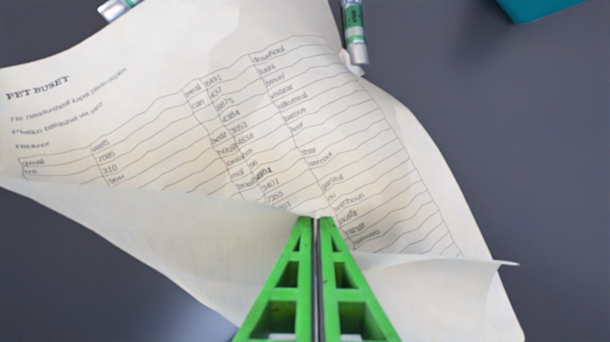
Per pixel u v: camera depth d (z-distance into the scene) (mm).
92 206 99
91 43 161
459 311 113
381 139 155
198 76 144
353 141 151
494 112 192
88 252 161
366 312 67
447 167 167
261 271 114
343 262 79
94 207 99
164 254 110
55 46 170
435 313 115
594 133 197
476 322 111
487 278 102
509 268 182
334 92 152
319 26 169
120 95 149
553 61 199
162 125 144
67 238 160
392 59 189
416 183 157
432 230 156
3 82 152
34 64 159
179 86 143
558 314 182
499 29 198
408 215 153
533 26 201
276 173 148
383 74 187
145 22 154
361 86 162
